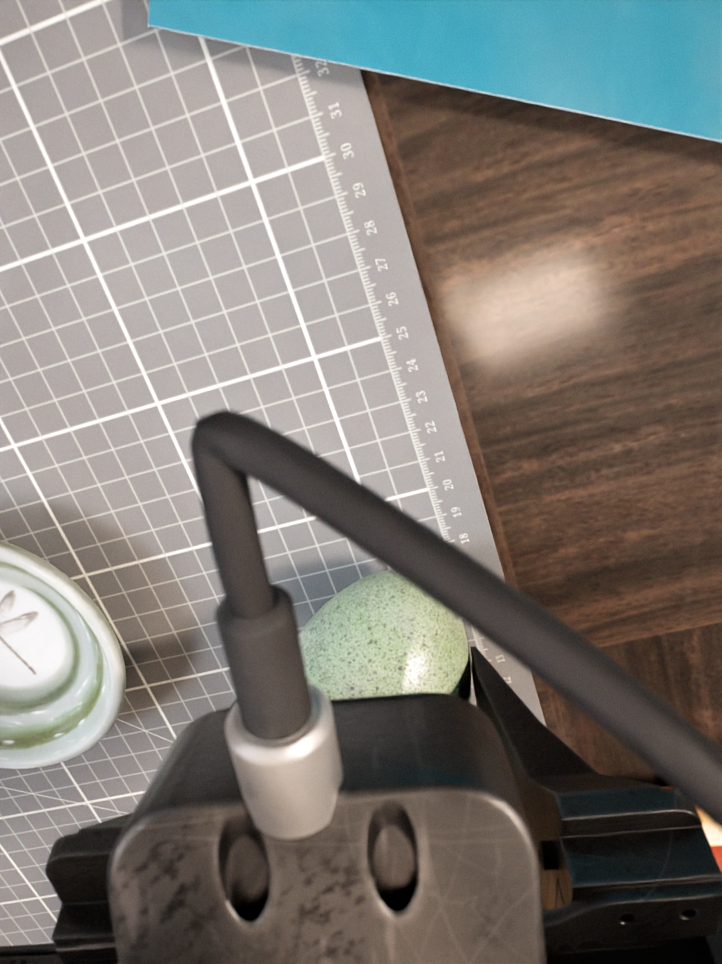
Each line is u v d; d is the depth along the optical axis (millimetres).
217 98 197
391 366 226
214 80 196
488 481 244
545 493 245
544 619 54
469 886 84
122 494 251
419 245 213
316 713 79
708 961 159
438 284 218
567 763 187
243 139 201
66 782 313
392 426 235
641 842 158
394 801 83
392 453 239
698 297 215
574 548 253
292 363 228
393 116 199
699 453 235
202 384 232
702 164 200
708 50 179
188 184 207
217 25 182
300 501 58
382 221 208
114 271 219
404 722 98
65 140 204
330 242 212
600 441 236
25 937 361
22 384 236
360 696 214
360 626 219
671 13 176
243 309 222
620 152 200
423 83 196
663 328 219
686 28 177
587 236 209
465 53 182
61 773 310
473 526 248
